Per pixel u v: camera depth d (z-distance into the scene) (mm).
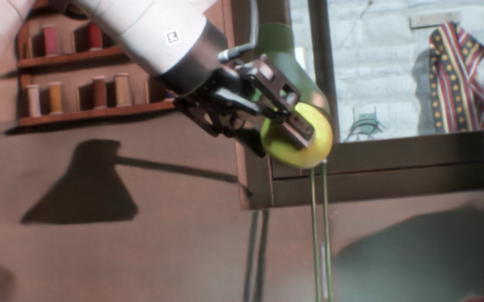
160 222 1520
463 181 1442
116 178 1540
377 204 1425
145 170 1526
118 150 1538
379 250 1425
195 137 1503
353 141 1491
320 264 1449
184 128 1507
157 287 1522
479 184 1436
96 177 1549
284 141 867
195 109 900
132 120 1531
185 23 795
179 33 792
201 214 1501
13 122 1591
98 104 1507
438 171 1453
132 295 1534
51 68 1570
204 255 1500
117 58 1538
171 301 1516
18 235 1590
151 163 1523
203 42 804
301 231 1457
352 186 1489
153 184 1522
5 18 708
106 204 1545
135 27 784
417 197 1409
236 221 1485
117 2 771
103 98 1510
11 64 1591
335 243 1443
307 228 1454
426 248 1405
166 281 1518
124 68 1535
